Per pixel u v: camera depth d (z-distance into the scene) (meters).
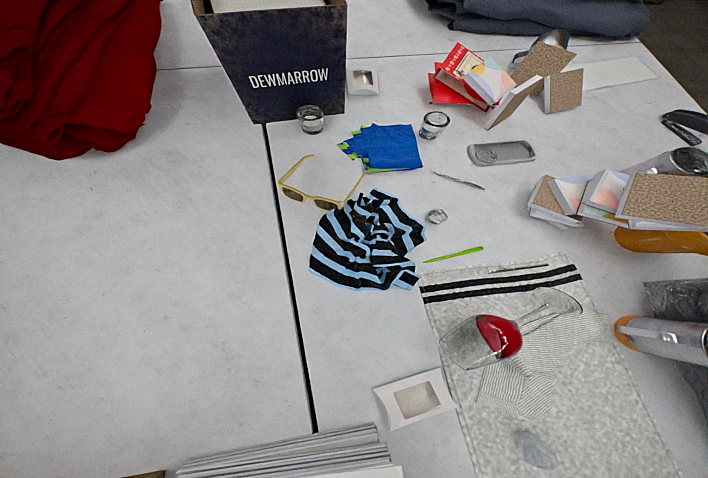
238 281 0.423
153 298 0.407
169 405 0.359
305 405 0.367
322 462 0.303
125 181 0.476
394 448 0.355
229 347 0.388
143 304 0.403
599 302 0.442
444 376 0.389
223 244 0.443
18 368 0.365
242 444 0.348
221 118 0.538
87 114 0.441
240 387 0.371
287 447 0.332
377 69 0.612
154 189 0.473
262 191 0.483
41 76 0.407
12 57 0.340
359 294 0.425
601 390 0.390
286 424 0.358
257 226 0.458
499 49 0.661
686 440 0.376
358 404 0.371
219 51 0.368
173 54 0.595
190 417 0.355
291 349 0.391
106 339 0.383
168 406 0.358
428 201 0.494
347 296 0.423
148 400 0.359
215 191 0.478
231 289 0.418
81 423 0.347
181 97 0.552
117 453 0.337
